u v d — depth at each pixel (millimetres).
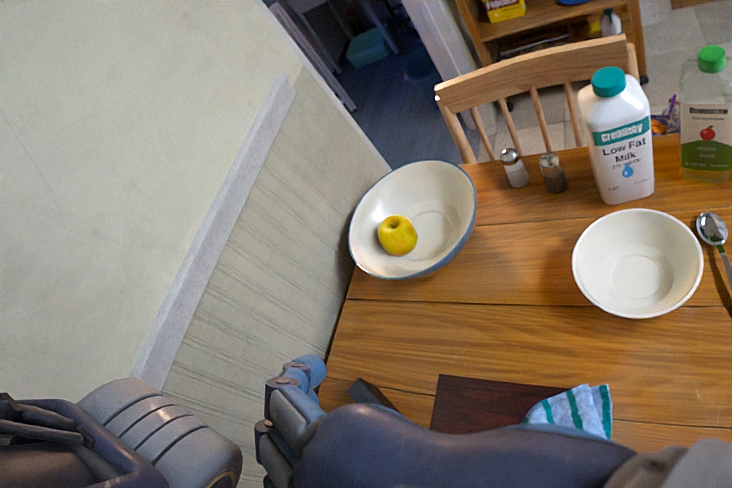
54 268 465
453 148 2034
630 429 501
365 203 889
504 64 816
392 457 98
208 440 183
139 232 558
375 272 790
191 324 612
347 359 789
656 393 506
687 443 457
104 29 529
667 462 68
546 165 692
